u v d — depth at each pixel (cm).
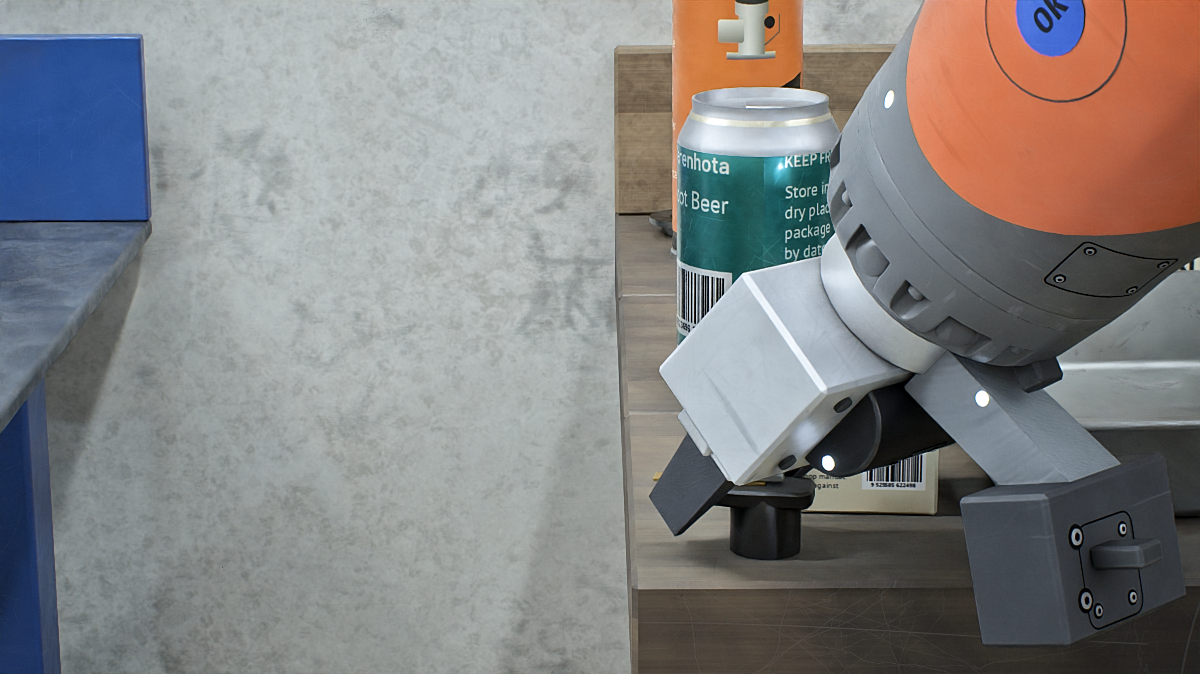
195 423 151.9
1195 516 95.4
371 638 155.0
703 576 89.5
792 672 89.6
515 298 150.2
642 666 89.6
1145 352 114.7
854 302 83.2
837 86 145.4
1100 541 80.8
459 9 146.2
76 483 152.7
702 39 132.0
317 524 153.3
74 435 152.0
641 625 89.2
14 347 119.8
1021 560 79.9
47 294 129.7
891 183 78.7
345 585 154.2
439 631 154.9
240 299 150.1
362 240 149.3
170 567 153.9
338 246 149.4
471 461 152.4
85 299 128.8
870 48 145.1
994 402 82.2
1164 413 107.9
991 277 77.9
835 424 84.6
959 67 75.5
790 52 132.8
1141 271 77.5
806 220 107.0
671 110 145.7
